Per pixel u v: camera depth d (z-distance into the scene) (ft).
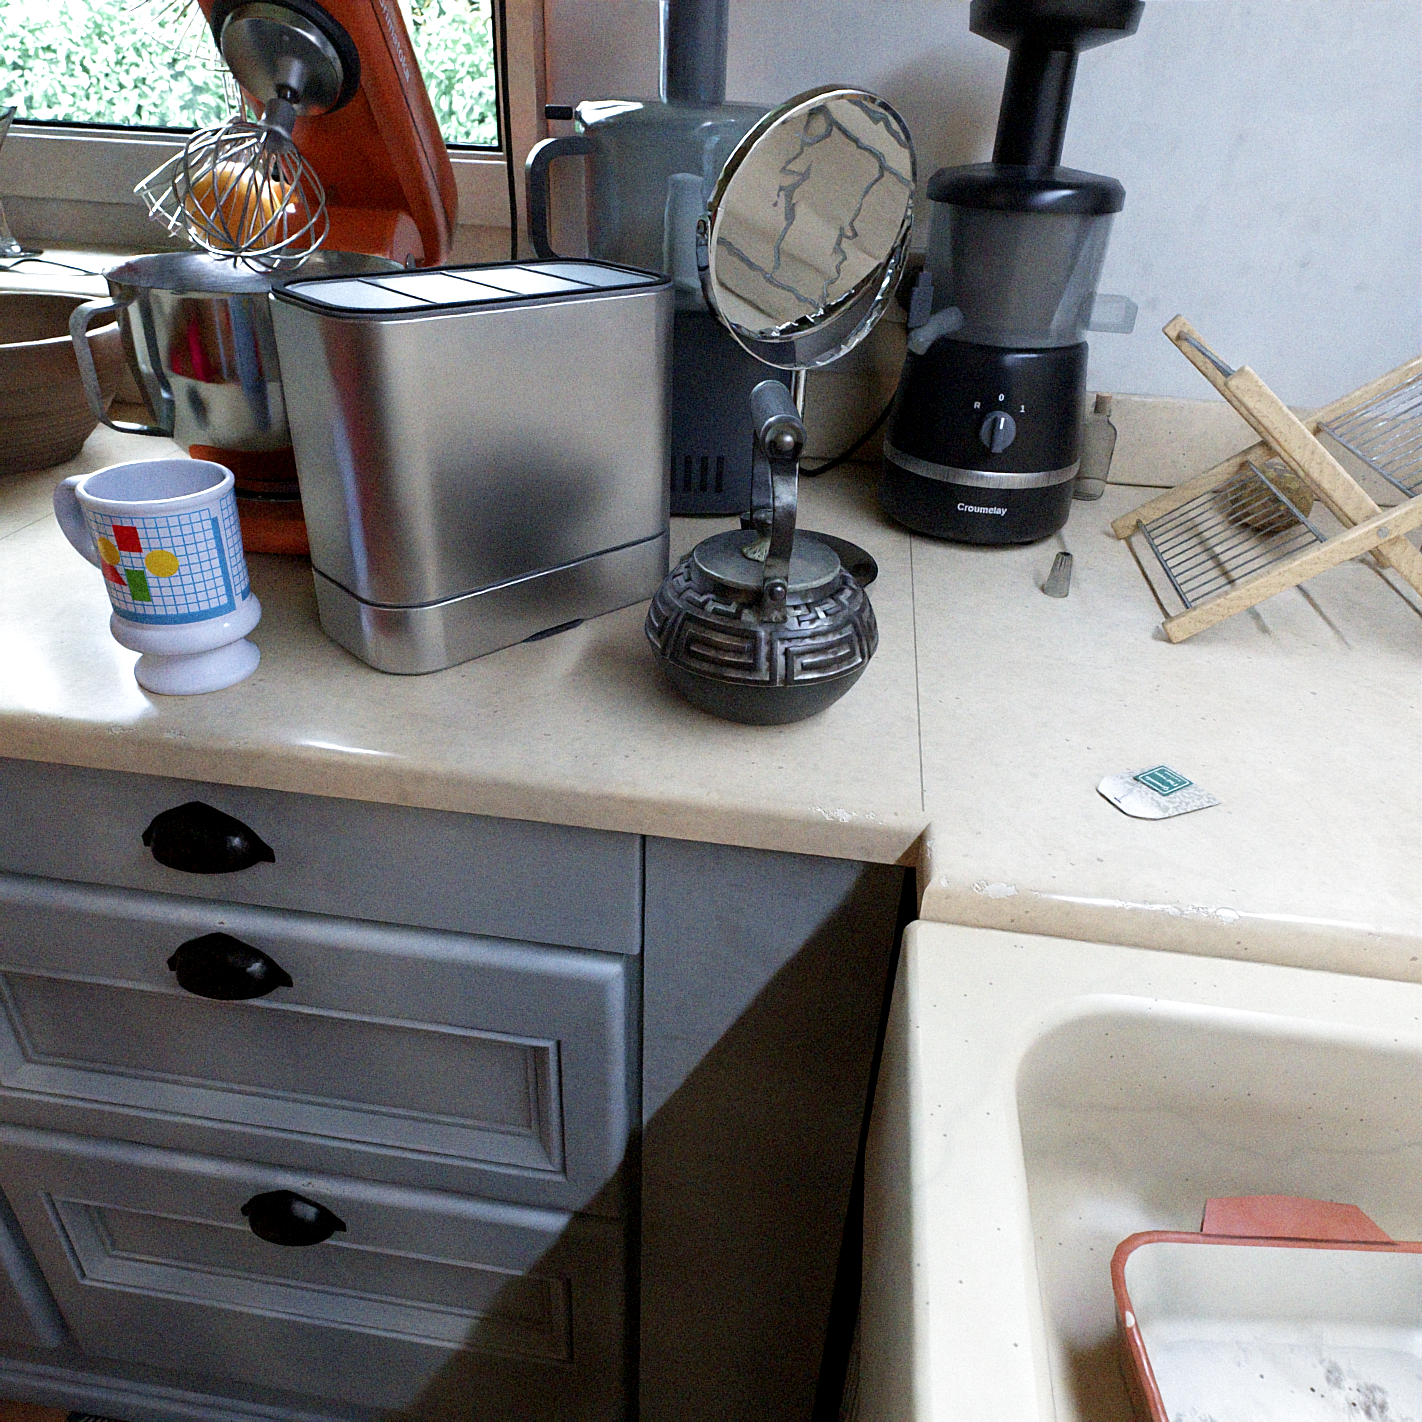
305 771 2.045
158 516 1.967
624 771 2.002
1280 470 3.209
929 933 1.756
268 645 2.374
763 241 2.344
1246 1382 1.547
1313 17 2.977
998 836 1.876
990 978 1.673
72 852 2.340
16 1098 2.779
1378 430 3.424
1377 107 3.059
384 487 2.059
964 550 3.049
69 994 2.628
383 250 3.076
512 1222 2.748
